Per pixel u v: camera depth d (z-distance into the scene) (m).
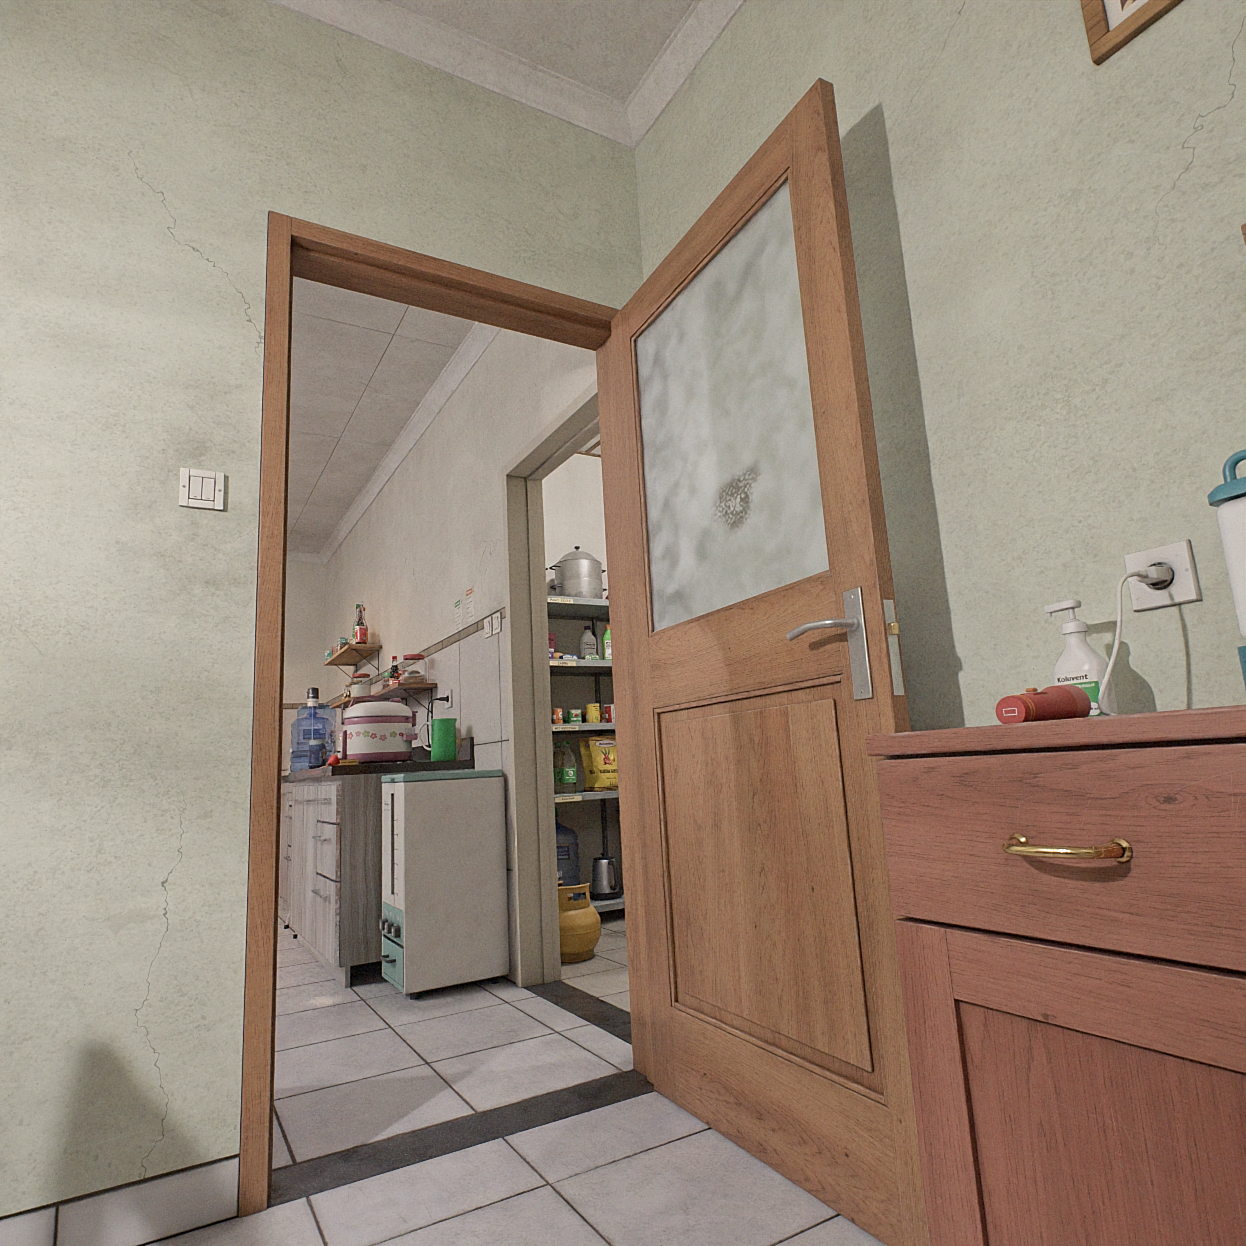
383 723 3.422
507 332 3.346
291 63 1.933
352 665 5.669
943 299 1.441
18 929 1.374
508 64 2.204
